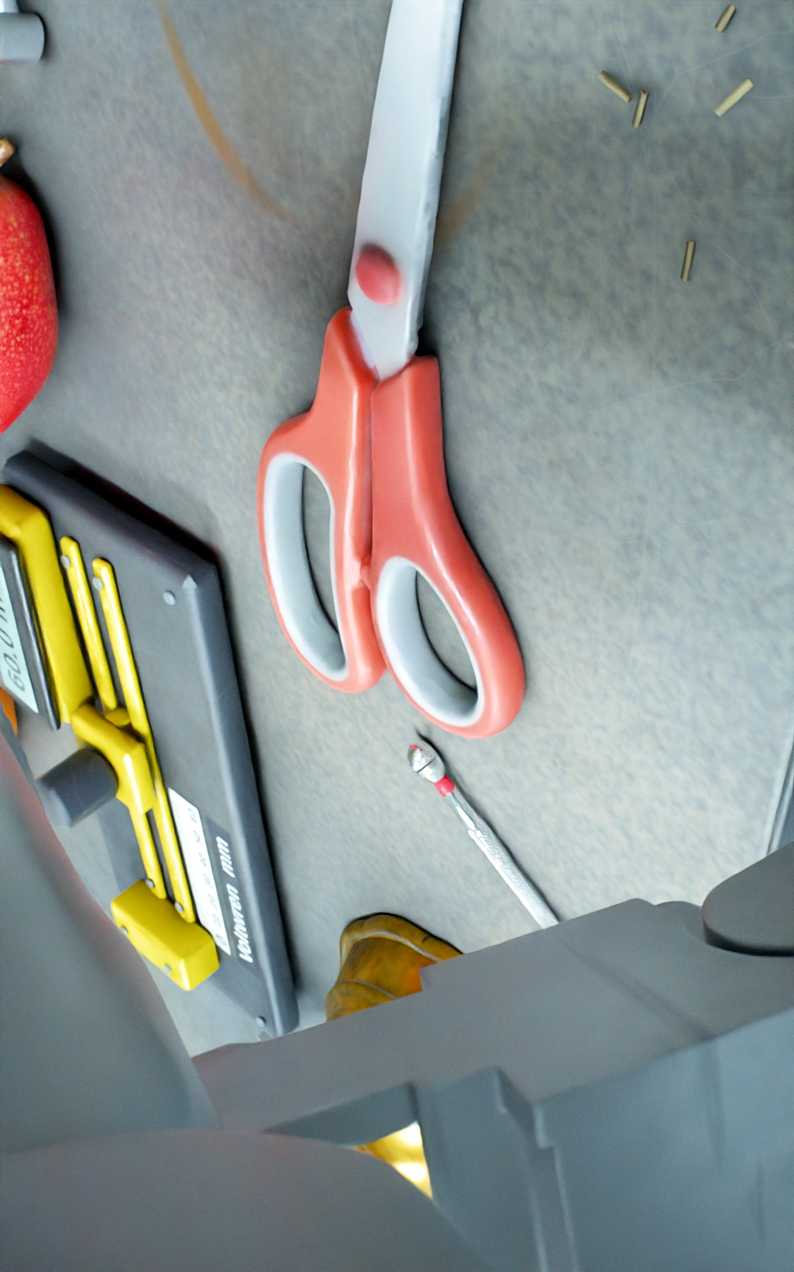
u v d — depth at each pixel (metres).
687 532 0.262
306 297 0.308
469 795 0.361
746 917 0.106
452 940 0.406
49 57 0.331
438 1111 0.092
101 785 0.436
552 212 0.246
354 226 0.285
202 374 0.352
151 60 0.304
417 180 0.255
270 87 0.282
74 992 0.080
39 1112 0.071
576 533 0.284
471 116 0.248
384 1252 0.056
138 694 0.431
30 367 0.363
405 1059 0.096
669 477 0.258
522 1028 0.097
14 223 0.349
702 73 0.211
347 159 0.277
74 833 0.602
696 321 0.236
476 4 0.234
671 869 0.316
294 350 0.320
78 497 0.410
